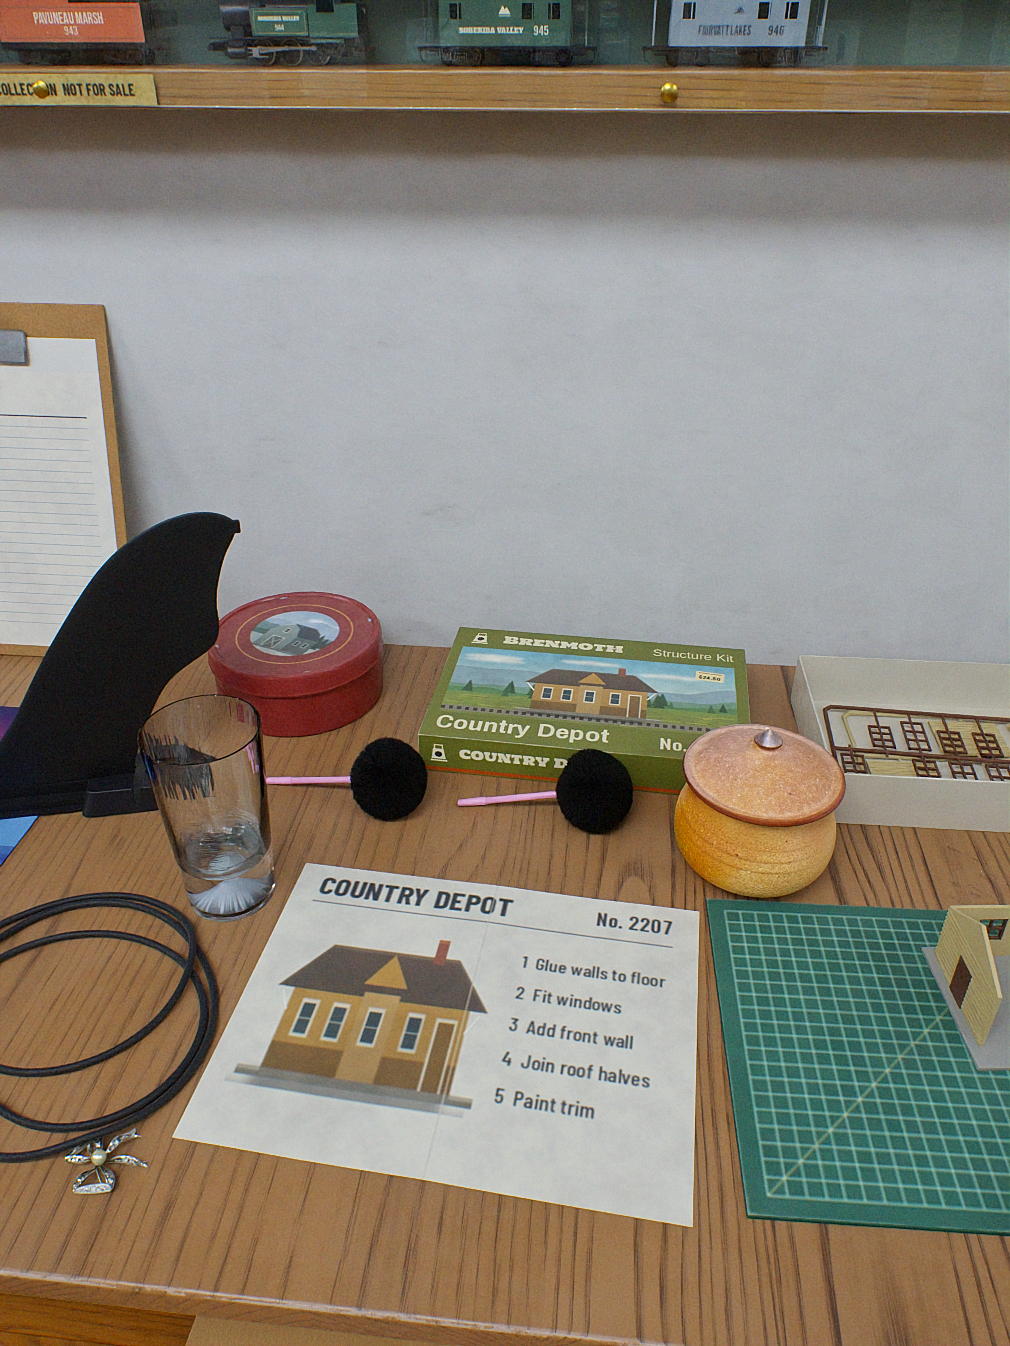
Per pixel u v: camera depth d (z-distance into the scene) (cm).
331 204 79.4
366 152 77.2
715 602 94.5
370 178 78.1
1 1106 56.1
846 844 74.7
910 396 82.7
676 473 88.2
